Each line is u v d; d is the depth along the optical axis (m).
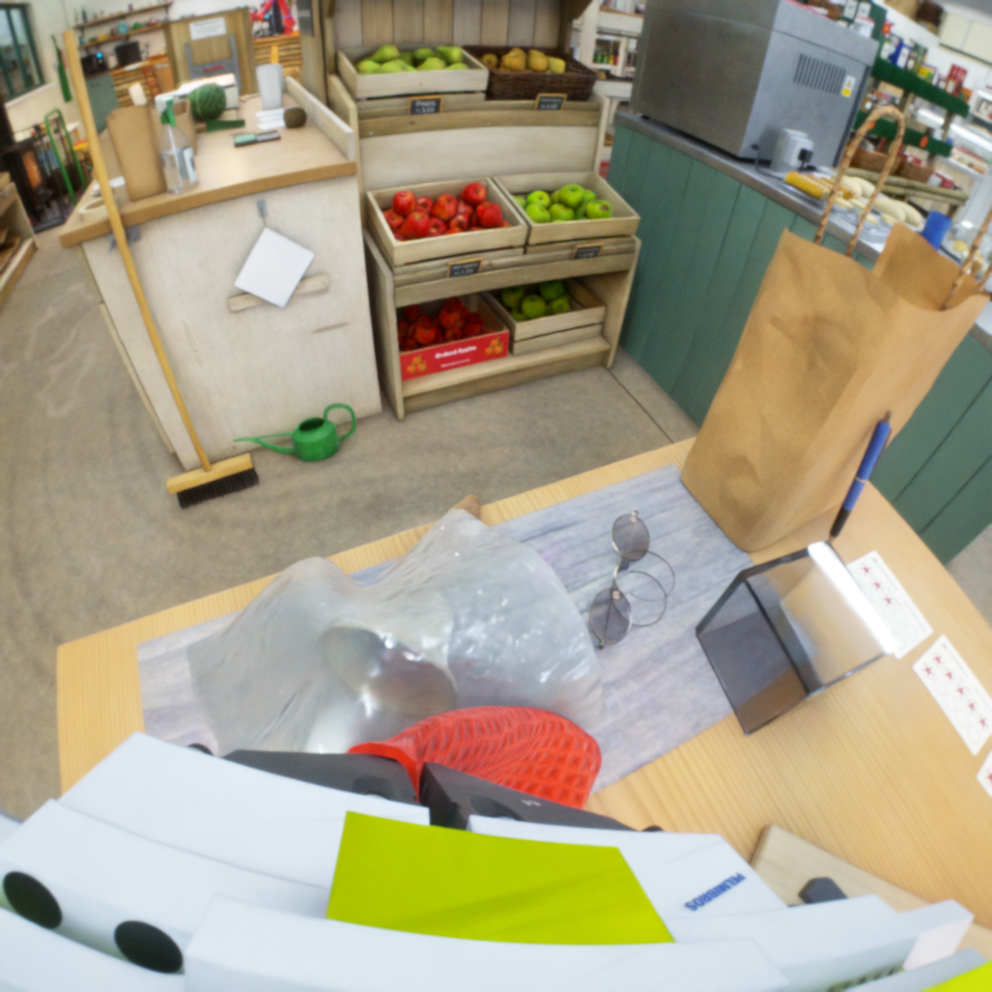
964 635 0.337
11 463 1.574
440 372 1.783
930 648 0.330
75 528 1.420
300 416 1.659
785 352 0.294
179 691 0.288
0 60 3.066
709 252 1.515
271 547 1.435
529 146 1.516
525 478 1.648
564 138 1.535
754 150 1.298
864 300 0.229
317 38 1.254
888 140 2.937
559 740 0.256
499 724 0.195
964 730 0.287
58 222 3.113
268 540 1.449
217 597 0.333
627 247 1.607
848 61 1.125
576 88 1.431
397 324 1.866
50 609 1.239
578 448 1.745
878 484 1.212
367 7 1.226
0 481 1.516
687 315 1.715
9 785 0.922
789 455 0.310
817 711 0.302
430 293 1.447
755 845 0.251
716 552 0.378
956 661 0.322
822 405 0.276
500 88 1.357
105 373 1.913
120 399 1.809
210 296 1.227
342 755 0.103
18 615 1.211
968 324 0.260
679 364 1.841
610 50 5.715
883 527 0.405
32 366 1.953
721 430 0.359
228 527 1.467
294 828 0.053
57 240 2.931
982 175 3.895
